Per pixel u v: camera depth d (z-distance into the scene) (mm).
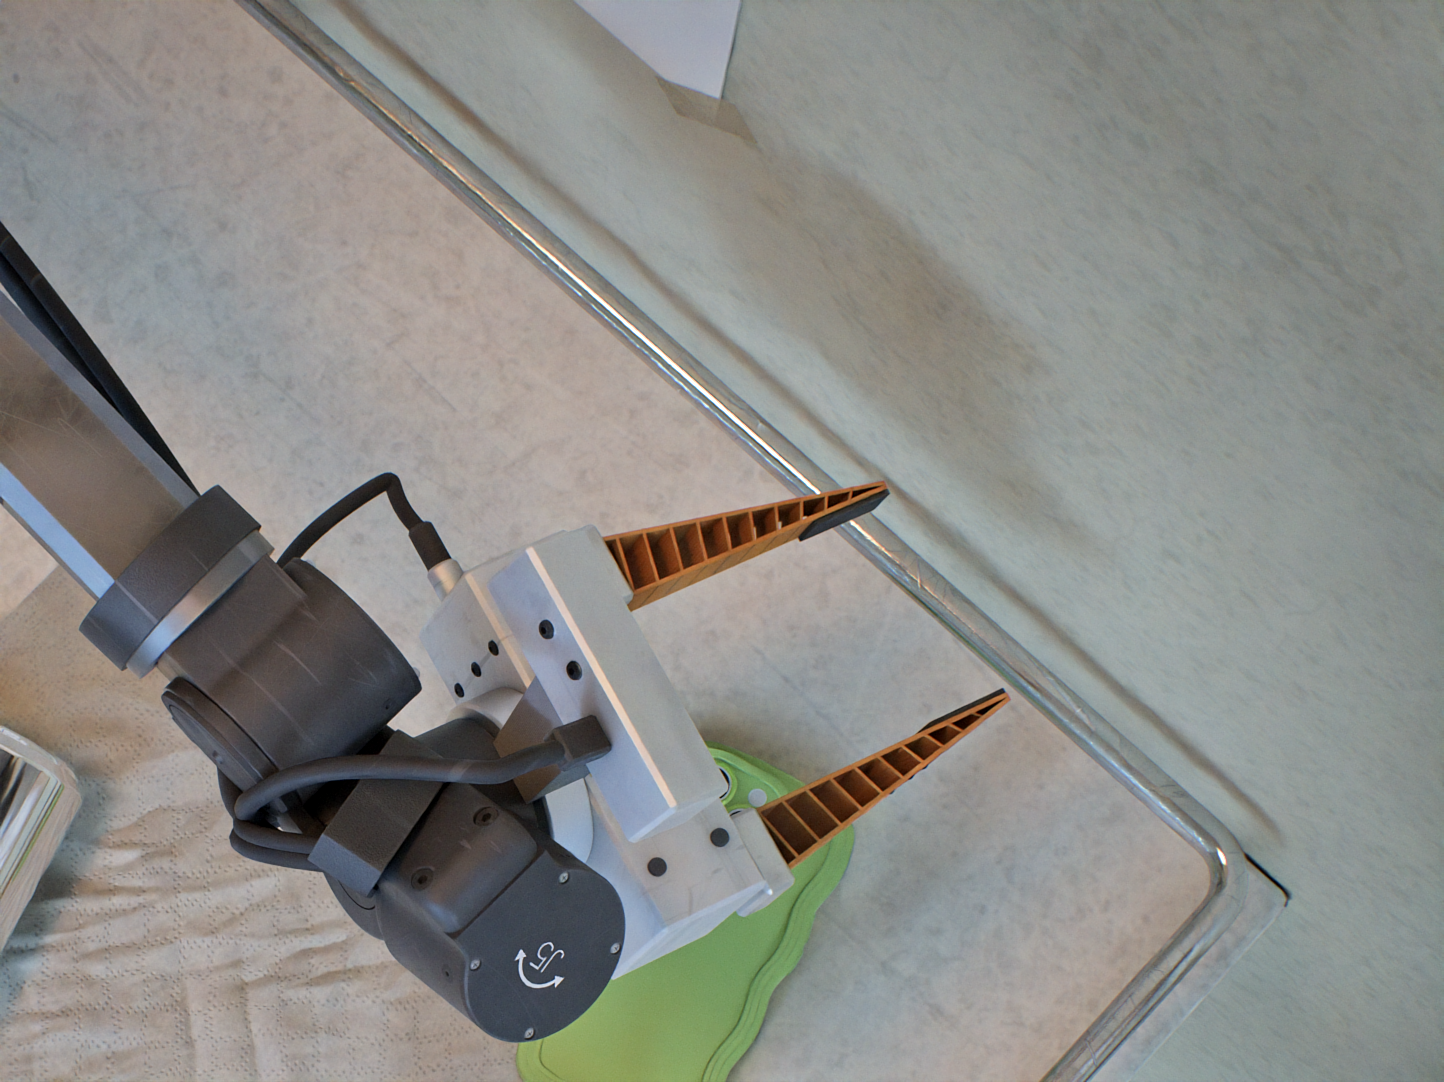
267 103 1446
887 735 1402
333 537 1416
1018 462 1246
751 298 1317
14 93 1447
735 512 1194
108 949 1387
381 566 1414
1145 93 958
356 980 1385
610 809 1125
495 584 1067
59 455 1054
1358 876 1320
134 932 1388
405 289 1433
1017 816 1397
